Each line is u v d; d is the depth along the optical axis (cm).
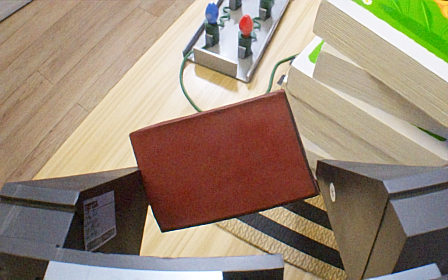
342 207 13.2
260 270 6.6
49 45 133.4
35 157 100.0
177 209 14.2
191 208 14.3
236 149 15.0
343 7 26.0
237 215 14.3
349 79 28.6
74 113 115.3
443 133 27.5
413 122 28.3
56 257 6.0
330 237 37.6
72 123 112.4
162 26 151.1
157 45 54.6
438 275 6.7
